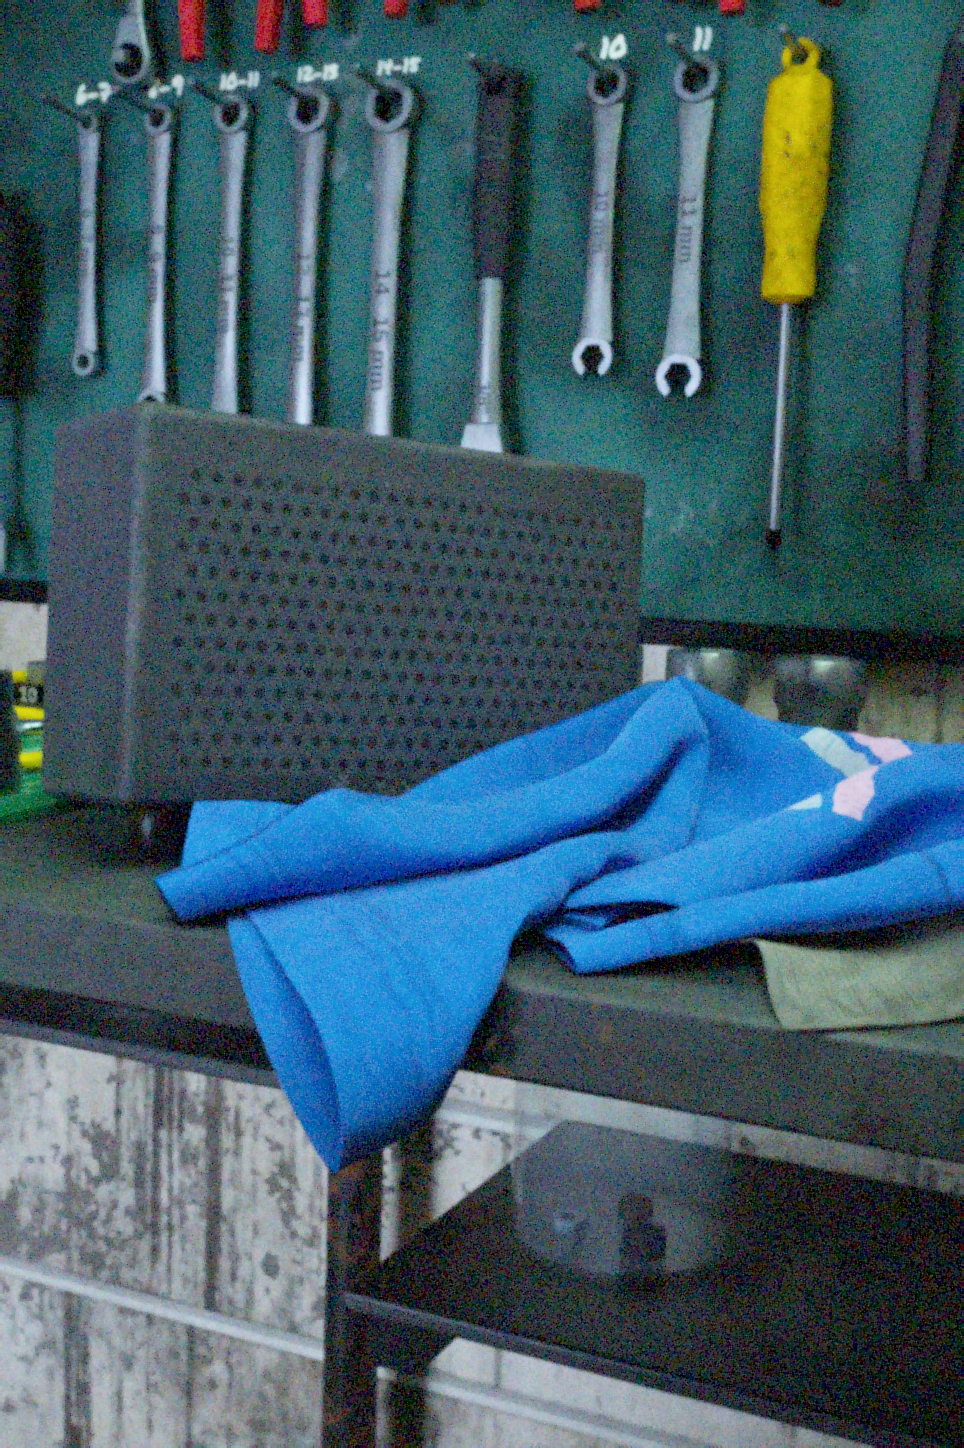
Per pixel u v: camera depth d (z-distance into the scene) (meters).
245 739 0.455
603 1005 0.348
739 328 0.730
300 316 0.809
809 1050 0.330
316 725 0.467
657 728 0.472
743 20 0.717
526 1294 0.636
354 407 0.813
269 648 0.458
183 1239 0.929
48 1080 0.959
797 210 0.690
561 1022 0.352
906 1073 0.323
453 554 0.491
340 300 0.811
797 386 0.722
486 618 0.499
